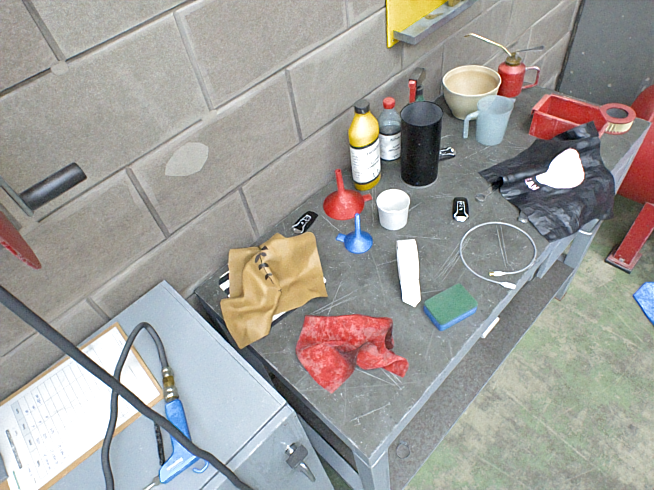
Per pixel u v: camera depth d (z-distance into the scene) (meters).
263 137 1.033
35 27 0.624
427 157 1.129
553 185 1.134
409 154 1.134
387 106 1.150
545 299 1.667
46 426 0.815
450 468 1.554
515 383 1.709
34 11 0.618
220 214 1.059
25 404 0.847
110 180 0.818
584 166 1.164
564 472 1.504
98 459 0.769
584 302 1.884
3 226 0.465
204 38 0.812
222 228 1.086
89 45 0.684
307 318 0.986
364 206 1.192
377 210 1.178
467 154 1.270
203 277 1.122
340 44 1.059
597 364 1.716
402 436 1.427
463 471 1.543
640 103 1.657
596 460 1.514
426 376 0.883
